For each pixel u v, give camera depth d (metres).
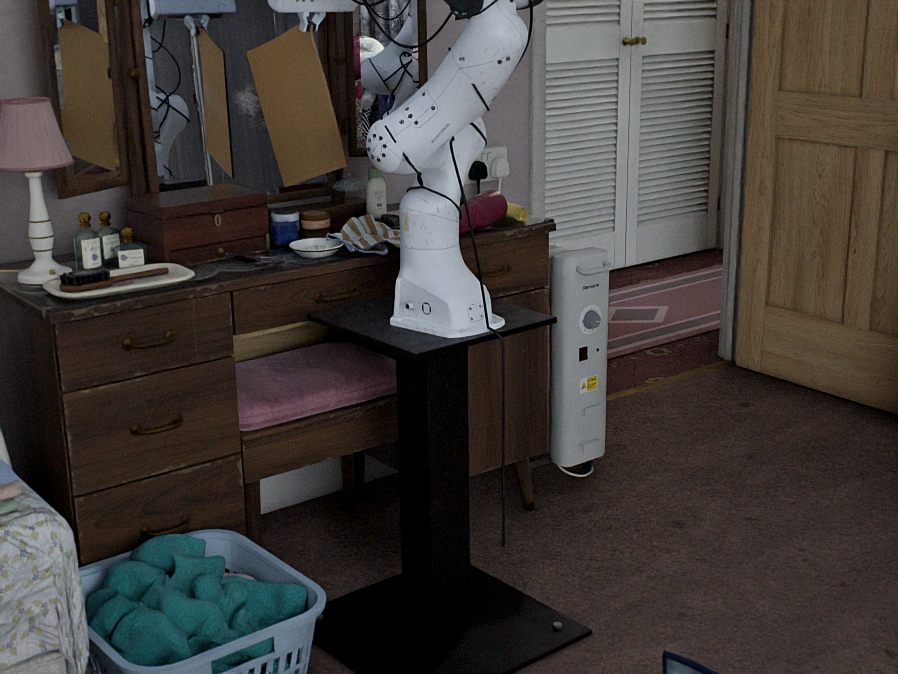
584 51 5.032
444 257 2.269
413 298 2.277
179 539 2.276
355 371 2.717
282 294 2.466
